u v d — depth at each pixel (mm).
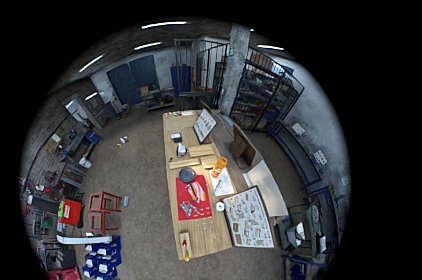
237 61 580
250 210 481
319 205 828
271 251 985
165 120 1329
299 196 1324
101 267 736
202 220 666
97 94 2296
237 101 1469
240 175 817
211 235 613
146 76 2725
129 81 2663
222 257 1088
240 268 965
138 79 2743
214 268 1022
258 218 426
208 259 1095
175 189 789
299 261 462
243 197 535
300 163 1511
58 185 1000
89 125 3380
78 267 791
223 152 951
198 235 620
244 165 852
